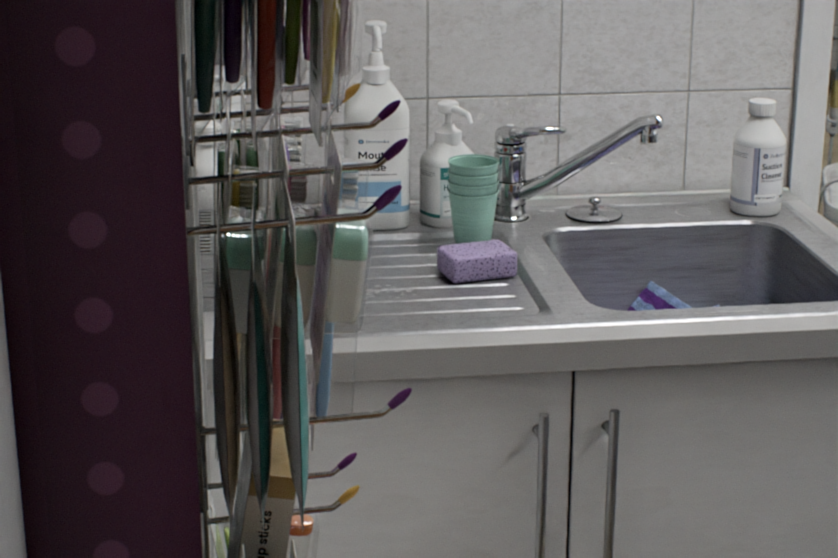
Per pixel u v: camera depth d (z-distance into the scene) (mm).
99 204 611
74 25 588
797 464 1949
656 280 2286
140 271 622
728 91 2383
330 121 814
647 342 1835
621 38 2334
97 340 629
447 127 2225
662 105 2376
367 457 1867
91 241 616
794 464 1948
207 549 904
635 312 1910
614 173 2400
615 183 2406
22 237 612
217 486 974
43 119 598
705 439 1920
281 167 784
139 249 619
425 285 2024
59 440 641
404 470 1879
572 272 2265
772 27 2359
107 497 651
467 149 2239
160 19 592
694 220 2282
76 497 650
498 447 1886
